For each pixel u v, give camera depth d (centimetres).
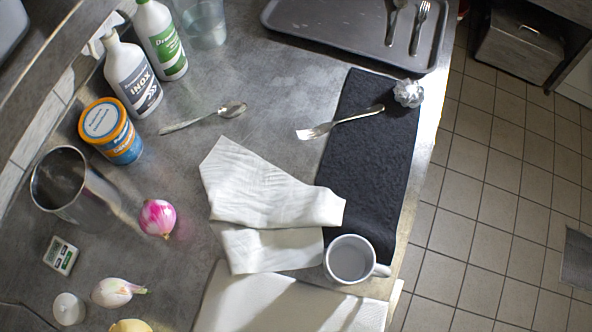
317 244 68.7
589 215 158.8
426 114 80.7
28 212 62.0
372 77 84.4
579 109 185.6
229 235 68.5
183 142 78.6
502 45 176.7
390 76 85.0
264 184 74.3
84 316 63.1
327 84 84.1
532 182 167.1
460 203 163.8
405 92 78.3
